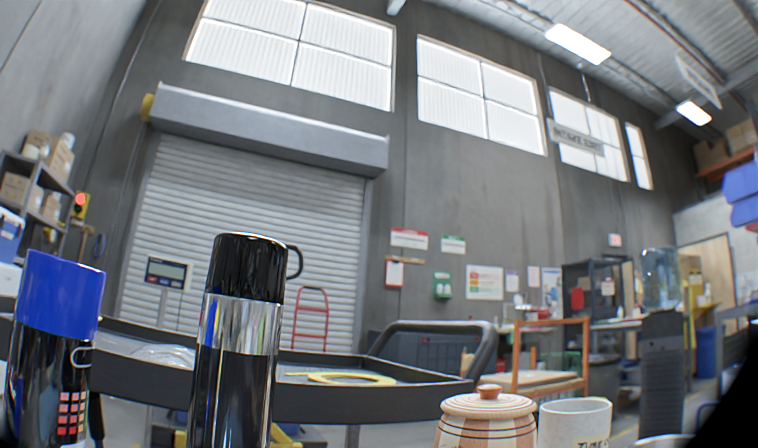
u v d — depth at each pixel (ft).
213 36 16.269
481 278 15.565
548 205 18.602
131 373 1.168
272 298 0.877
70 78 9.896
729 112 25.603
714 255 11.832
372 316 13.480
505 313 14.999
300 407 1.329
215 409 0.714
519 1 20.258
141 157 12.890
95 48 11.251
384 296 13.940
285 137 13.573
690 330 9.027
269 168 14.229
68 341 0.621
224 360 0.767
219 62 15.862
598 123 23.167
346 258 13.868
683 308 9.198
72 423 0.564
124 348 1.856
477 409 0.972
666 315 5.176
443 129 18.030
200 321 0.844
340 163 14.372
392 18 19.876
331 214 14.359
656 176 24.188
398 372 2.276
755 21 16.205
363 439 7.783
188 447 0.693
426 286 14.647
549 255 17.374
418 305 14.220
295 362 2.678
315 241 13.727
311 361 2.719
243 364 0.772
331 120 16.166
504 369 12.378
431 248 15.385
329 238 13.946
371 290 13.875
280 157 14.377
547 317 15.272
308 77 17.047
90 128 12.456
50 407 0.535
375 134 16.625
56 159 8.096
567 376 7.153
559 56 23.925
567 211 18.965
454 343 11.308
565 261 17.626
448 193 16.715
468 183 17.306
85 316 0.679
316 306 12.792
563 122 22.314
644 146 24.948
